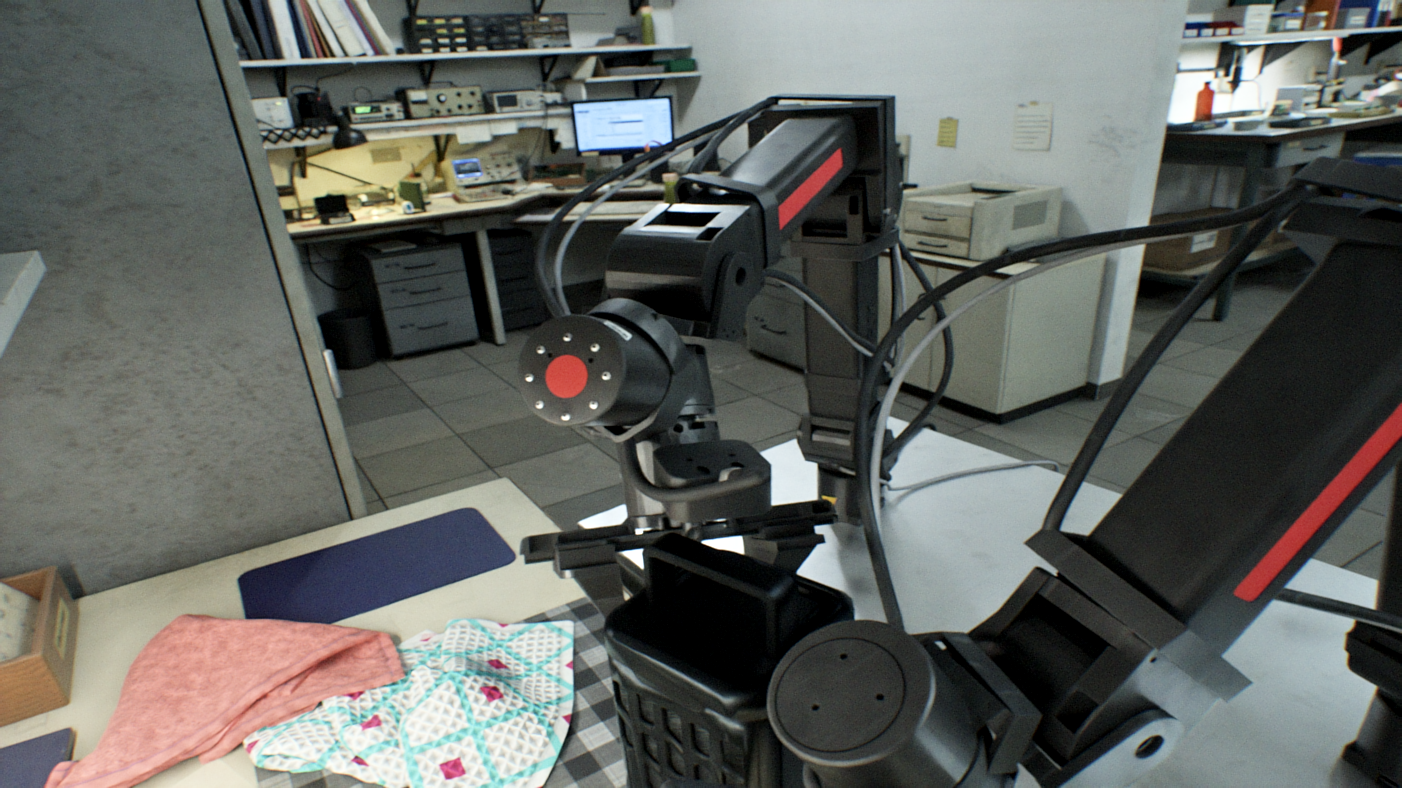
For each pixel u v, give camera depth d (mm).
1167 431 2575
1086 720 298
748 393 3088
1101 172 2583
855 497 791
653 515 421
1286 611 643
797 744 283
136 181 708
